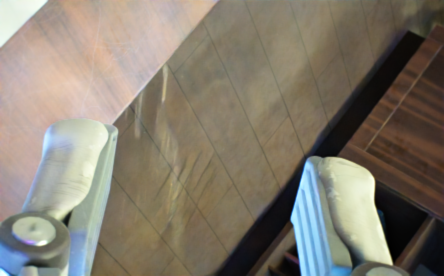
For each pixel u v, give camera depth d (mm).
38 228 142
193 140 2103
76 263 149
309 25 2276
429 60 2623
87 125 172
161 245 2213
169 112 1973
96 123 174
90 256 151
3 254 138
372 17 2538
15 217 144
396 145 2522
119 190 1962
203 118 2092
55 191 153
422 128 2527
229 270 2531
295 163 2585
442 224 2413
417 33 2848
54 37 461
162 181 2081
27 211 148
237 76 2122
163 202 2127
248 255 2540
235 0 1968
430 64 2622
